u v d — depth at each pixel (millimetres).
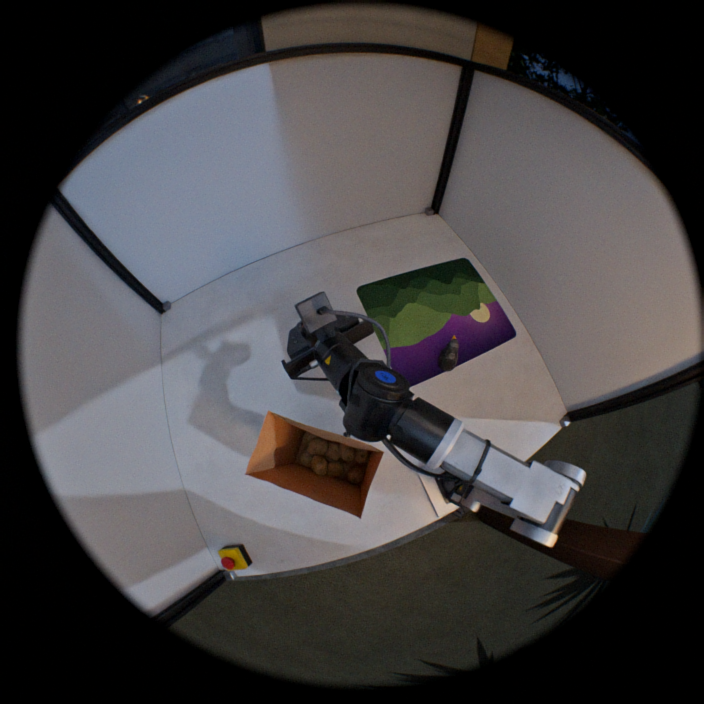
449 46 270
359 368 272
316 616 862
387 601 931
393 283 785
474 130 506
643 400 289
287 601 907
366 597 949
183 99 226
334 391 653
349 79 349
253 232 712
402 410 236
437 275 802
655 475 977
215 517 496
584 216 350
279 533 495
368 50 259
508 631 656
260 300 763
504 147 455
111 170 249
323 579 1006
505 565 978
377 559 1075
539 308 637
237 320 735
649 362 278
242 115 349
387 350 289
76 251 286
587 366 498
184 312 751
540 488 163
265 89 308
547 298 589
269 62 241
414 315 740
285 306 753
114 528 202
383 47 255
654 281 224
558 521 143
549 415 612
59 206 179
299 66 278
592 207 315
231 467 561
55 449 150
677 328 185
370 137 548
